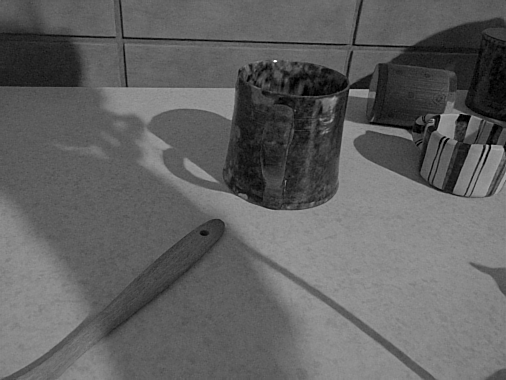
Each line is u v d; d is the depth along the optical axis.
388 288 0.342
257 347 0.287
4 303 0.301
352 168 0.501
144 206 0.408
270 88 0.466
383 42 0.805
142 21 0.714
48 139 0.503
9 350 0.271
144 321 0.298
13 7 0.671
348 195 0.452
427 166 0.475
